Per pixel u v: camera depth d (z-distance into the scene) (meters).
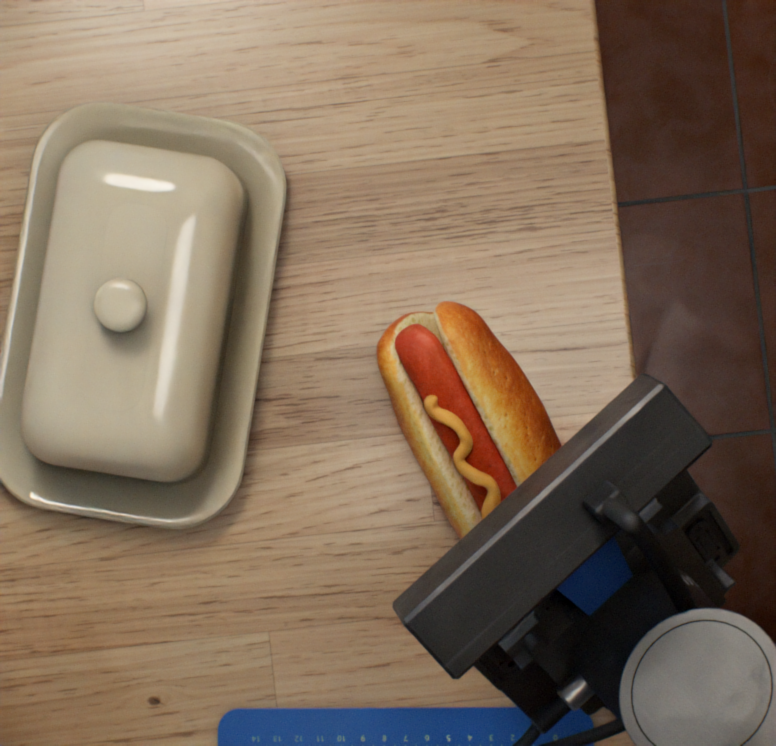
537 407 0.887
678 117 1.756
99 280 0.926
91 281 0.926
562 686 0.810
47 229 0.978
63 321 0.926
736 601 1.742
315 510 0.983
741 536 1.744
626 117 1.756
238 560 0.982
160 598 0.982
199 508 0.969
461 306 0.870
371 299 0.986
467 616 0.732
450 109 0.989
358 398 0.985
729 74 1.757
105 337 0.925
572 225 0.987
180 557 0.982
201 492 0.973
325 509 0.983
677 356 1.749
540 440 0.883
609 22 1.759
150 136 0.980
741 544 1.744
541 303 0.986
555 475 0.734
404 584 0.982
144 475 0.936
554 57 0.990
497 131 0.989
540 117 0.989
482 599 0.732
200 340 0.929
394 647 0.981
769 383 1.748
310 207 0.988
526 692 0.850
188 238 0.926
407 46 0.991
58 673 0.981
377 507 0.983
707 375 1.749
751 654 0.691
